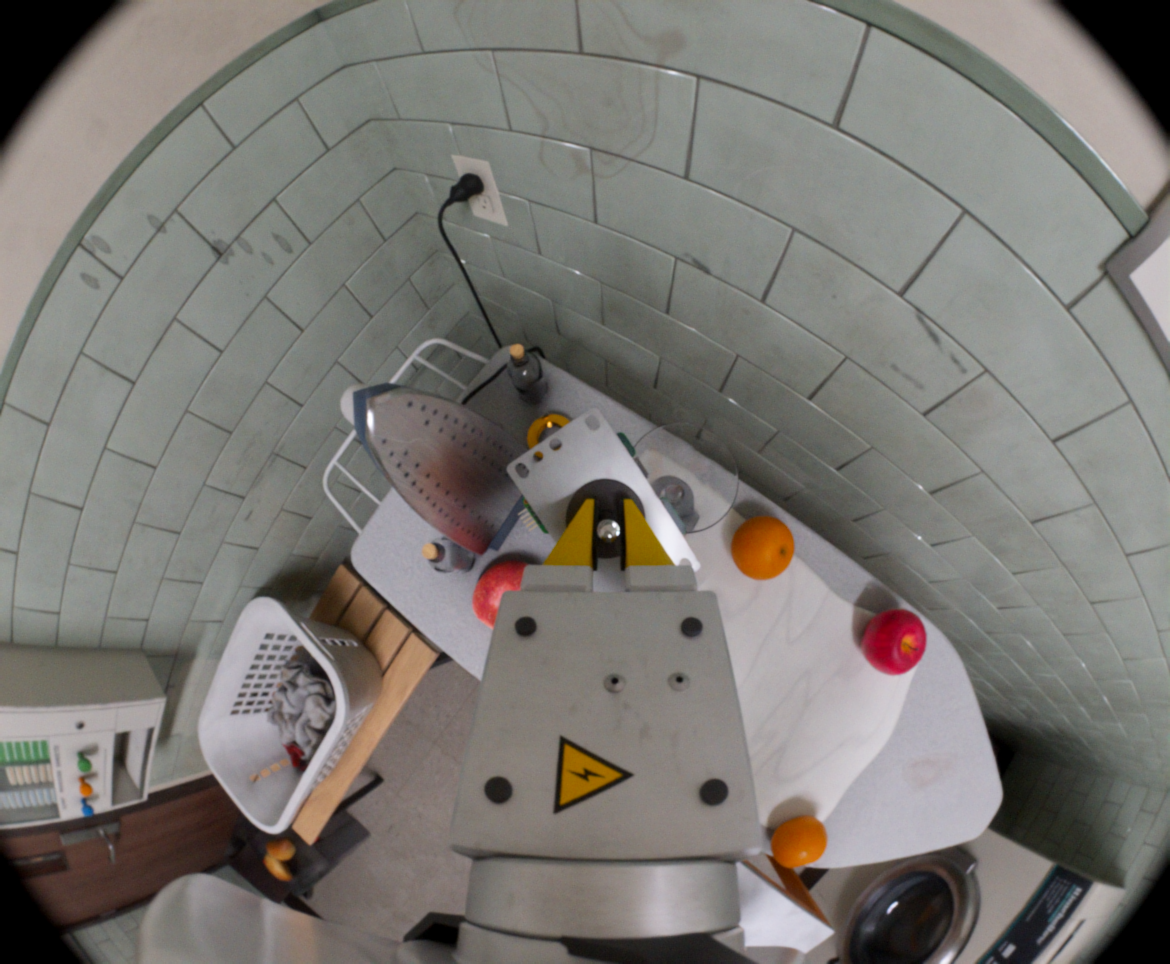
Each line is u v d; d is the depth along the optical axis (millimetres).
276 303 457
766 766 401
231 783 592
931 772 367
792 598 443
